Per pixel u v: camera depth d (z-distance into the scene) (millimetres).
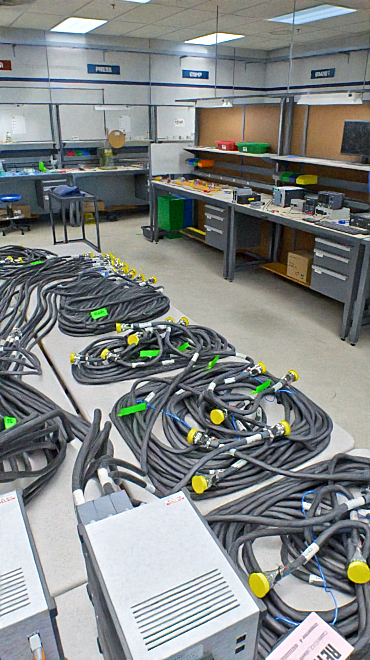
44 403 1599
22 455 1396
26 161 7647
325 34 7212
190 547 702
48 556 1087
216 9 5700
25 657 626
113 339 2079
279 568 961
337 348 3706
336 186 4344
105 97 7883
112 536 720
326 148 4459
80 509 792
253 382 1826
